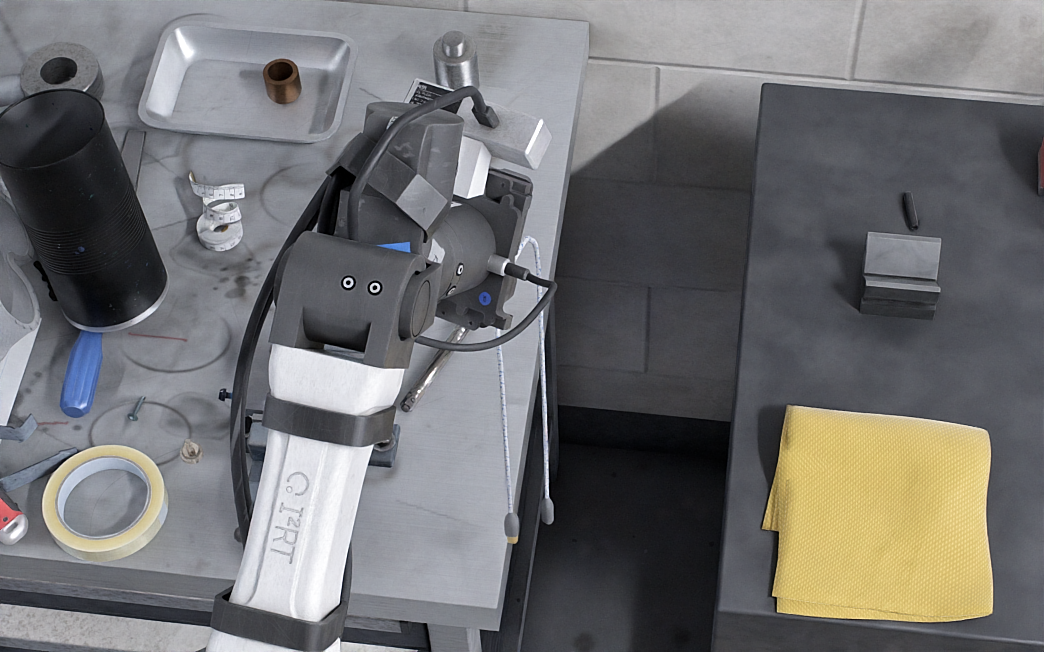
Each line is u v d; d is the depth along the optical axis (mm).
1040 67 1921
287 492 1029
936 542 1587
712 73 1991
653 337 2415
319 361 1028
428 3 1958
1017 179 1821
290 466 1029
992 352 1712
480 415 1685
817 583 1581
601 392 2540
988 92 1961
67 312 1708
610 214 2214
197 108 1891
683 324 2382
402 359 1059
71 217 1607
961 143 1847
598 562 2557
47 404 1701
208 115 1885
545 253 1783
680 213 2196
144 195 1832
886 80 1966
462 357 1720
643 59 1987
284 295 1032
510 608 2316
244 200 1826
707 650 2482
